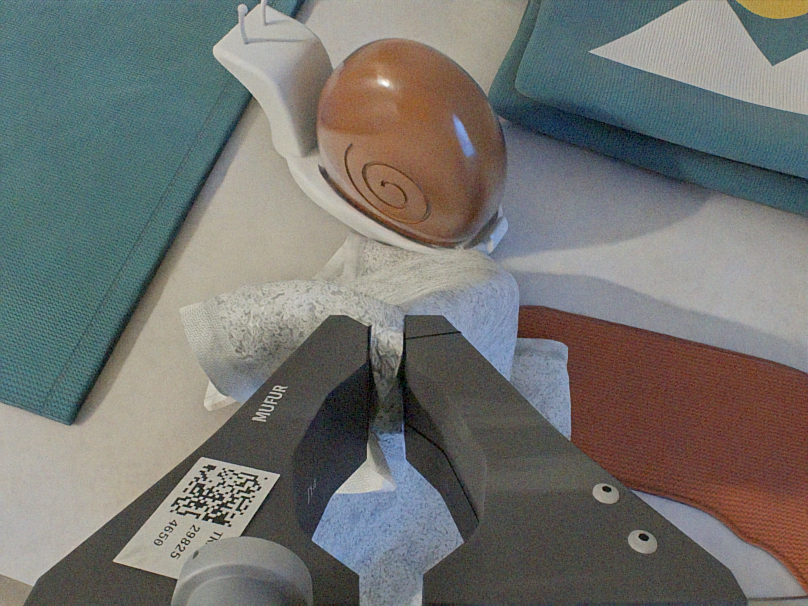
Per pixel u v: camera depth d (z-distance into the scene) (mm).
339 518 285
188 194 392
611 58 403
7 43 431
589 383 360
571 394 357
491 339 289
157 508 101
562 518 101
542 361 352
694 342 374
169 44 437
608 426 351
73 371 347
